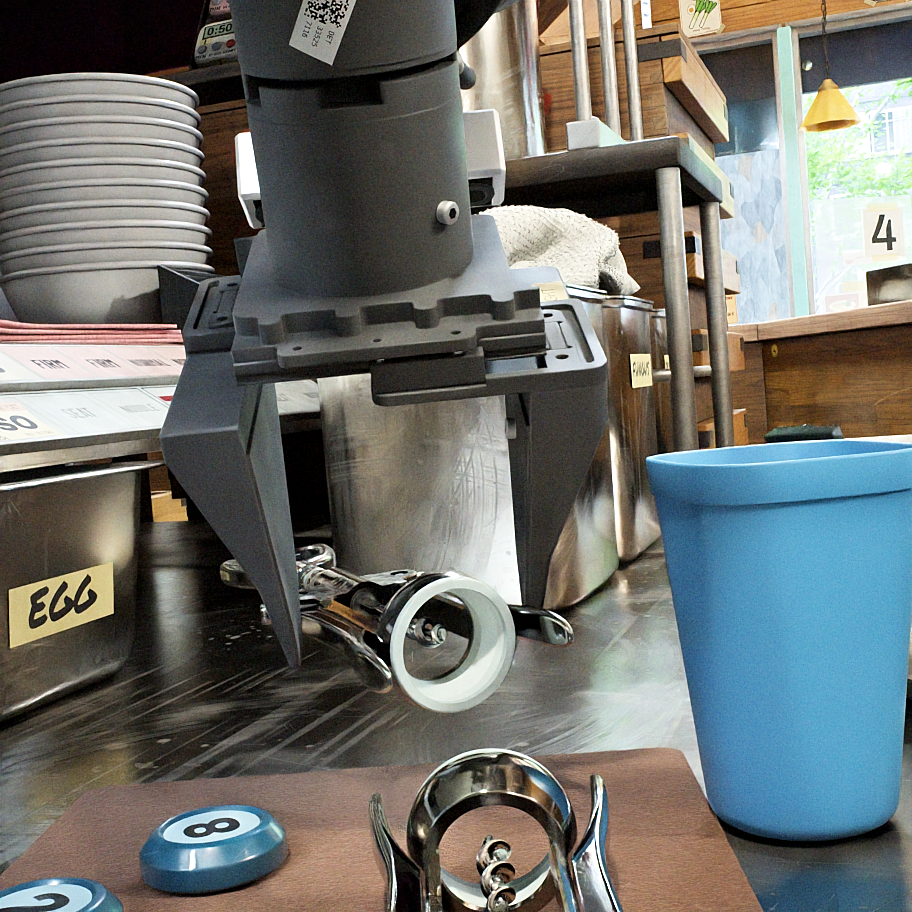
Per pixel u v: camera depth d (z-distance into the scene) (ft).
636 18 13.821
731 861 0.973
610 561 2.337
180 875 0.984
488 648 1.109
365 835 1.096
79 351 2.309
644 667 1.678
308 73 0.964
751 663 0.993
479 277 1.066
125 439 1.991
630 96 3.684
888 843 1.010
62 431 1.898
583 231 2.674
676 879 0.947
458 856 1.029
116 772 1.386
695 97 4.116
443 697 1.085
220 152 4.404
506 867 0.836
